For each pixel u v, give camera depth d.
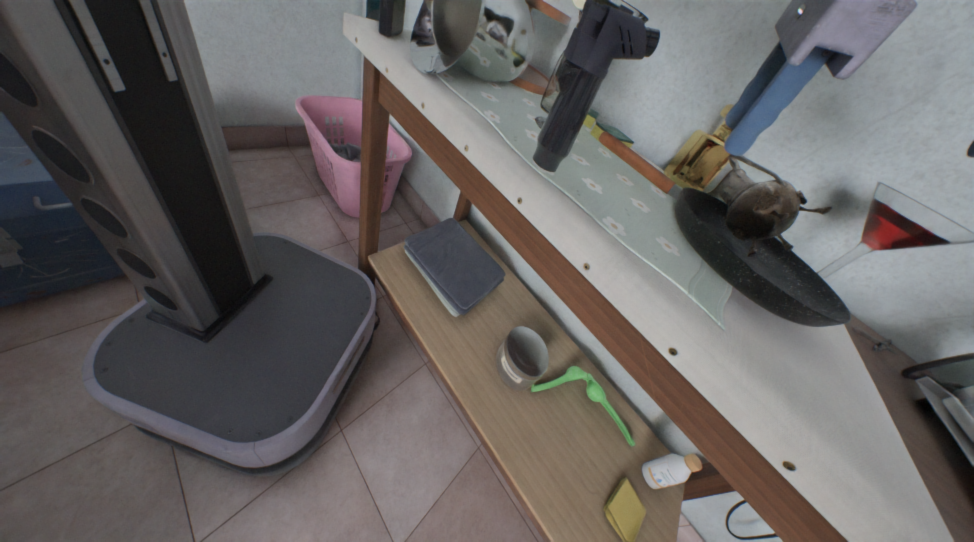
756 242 0.434
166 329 0.548
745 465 0.277
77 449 0.576
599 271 0.291
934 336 0.453
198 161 0.429
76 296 0.732
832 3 0.197
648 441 0.789
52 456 0.560
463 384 0.695
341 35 1.301
